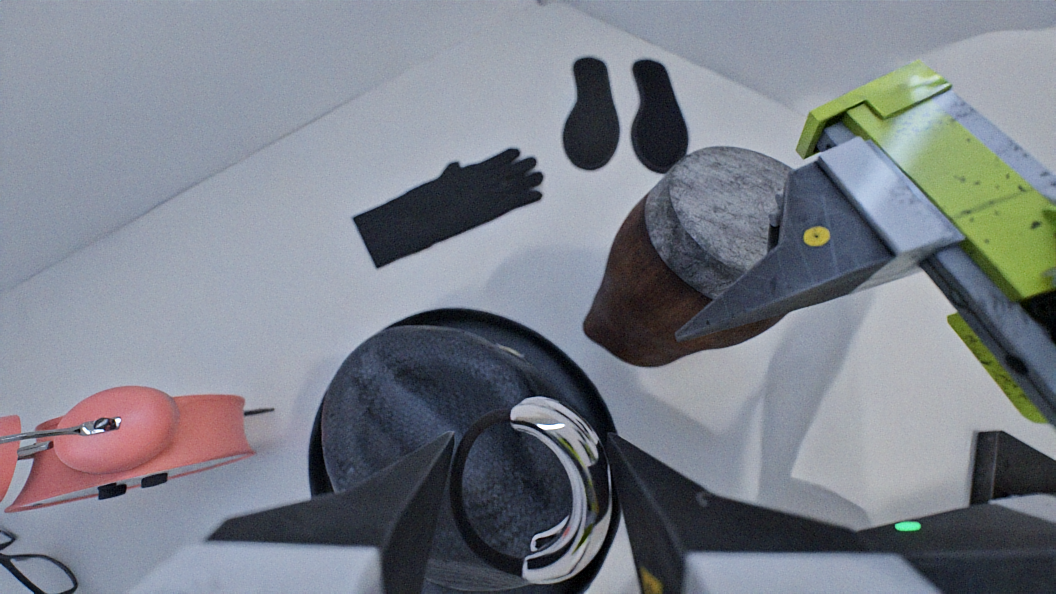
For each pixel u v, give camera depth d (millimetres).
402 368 220
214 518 273
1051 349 79
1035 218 84
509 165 443
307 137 475
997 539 73
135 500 278
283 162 453
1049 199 84
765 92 519
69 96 315
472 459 207
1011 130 376
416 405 219
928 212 86
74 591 244
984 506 89
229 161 447
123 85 336
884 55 408
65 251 381
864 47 415
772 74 498
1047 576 64
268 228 404
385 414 211
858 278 100
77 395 315
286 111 459
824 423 308
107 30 307
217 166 440
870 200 93
